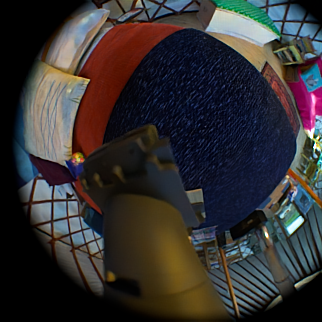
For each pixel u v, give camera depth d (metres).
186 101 0.244
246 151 0.307
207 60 0.202
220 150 0.297
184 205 0.057
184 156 0.294
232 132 0.281
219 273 0.851
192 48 0.182
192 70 0.213
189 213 0.063
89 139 0.247
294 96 0.708
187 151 0.290
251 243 1.843
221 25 0.317
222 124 0.271
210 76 0.222
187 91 0.234
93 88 0.184
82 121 0.213
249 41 0.493
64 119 0.097
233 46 0.582
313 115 0.542
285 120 0.282
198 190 0.334
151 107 0.240
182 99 0.241
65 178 0.164
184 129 0.268
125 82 0.212
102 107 0.227
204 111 0.256
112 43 0.097
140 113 0.242
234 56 0.194
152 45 0.165
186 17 0.308
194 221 0.071
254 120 0.273
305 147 1.256
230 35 0.489
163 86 0.224
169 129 0.265
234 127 0.277
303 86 0.373
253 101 0.251
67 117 0.113
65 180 0.161
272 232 1.464
